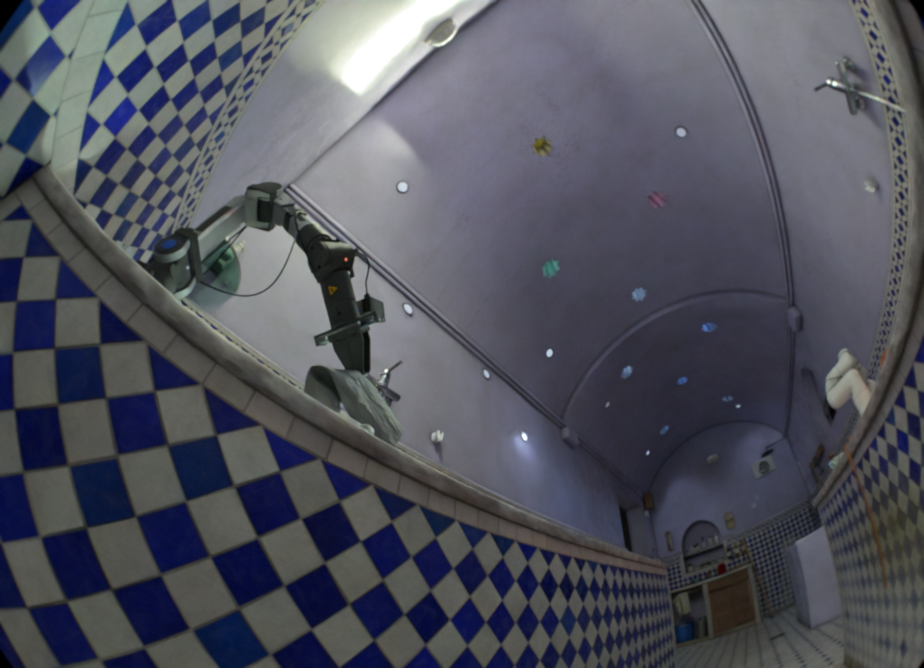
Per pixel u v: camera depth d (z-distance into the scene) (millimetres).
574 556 600
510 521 508
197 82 319
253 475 257
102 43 94
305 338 1351
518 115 1942
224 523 213
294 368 1241
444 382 1980
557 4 1278
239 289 1177
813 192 994
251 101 569
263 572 215
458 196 2208
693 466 4145
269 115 721
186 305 911
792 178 1123
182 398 233
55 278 146
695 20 907
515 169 2186
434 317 2192
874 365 875
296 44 507
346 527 303
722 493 3570
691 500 3862
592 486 2962
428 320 2164
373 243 1999
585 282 2755
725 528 3241
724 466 3772
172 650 111
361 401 504
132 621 100
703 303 2634
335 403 468
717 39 891
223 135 545
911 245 130
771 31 541
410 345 1899
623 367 3350
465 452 1812
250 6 262
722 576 2609
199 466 220
